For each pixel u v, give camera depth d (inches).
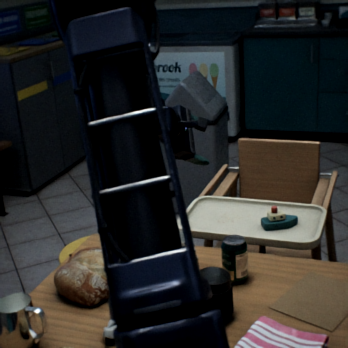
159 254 22.84
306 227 66.74
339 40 170.83
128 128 24.51
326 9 188.55
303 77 178.57
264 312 52.82
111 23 25.42
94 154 26.65
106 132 24.80
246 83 185.78
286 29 177.19
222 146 138.64
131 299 21.82
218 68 181.92
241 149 84.28
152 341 21.19
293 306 53.24
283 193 84.43
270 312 52.75
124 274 22.29
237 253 56.03
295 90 180.93
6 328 48.52
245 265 57.01
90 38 25.31
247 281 57.92
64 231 137.94
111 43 25.15
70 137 174.45
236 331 50.48
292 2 182.37
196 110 130.13
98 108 25.30
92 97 25.78
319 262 60.40
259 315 52.44
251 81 184.95
